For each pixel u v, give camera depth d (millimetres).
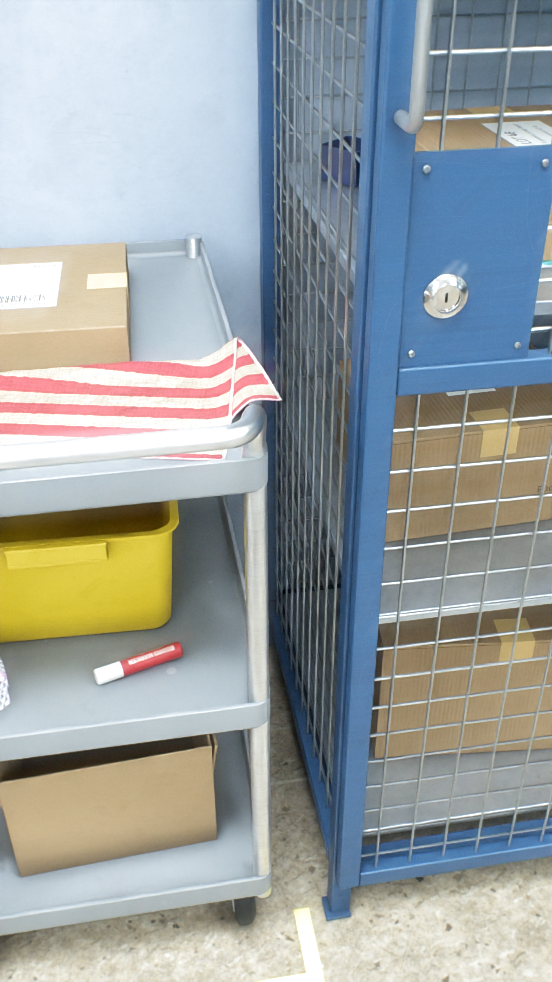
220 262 1520
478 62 1414
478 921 1438
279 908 1457
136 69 1342
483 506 1296
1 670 1129
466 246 853
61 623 1223
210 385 1088
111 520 1452
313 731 1513
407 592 1208
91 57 1324
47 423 1022
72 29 1301
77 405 1055
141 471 910
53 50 1311
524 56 1420
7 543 1131
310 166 1114
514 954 1395
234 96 1384
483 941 1411
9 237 1442
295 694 1661
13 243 1448
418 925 1433
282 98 1258
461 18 1376
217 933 1424
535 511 1321
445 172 812
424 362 913
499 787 1477
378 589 1060
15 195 1410
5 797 1238
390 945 1407
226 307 1564
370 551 1027
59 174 1404
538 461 1273
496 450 1246
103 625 1235
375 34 761
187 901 1307
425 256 852
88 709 1140
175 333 1215
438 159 805
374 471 969
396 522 1278
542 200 841
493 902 1463
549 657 1180
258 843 1270
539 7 1350
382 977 1367
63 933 1425
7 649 1226
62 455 819
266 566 1012
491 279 875
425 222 834
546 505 1320
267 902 1465
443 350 909
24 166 1389
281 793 1633
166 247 1441
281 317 1432
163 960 1390
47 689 1167
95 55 1323
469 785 1480
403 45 746
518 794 1329
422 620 1439
